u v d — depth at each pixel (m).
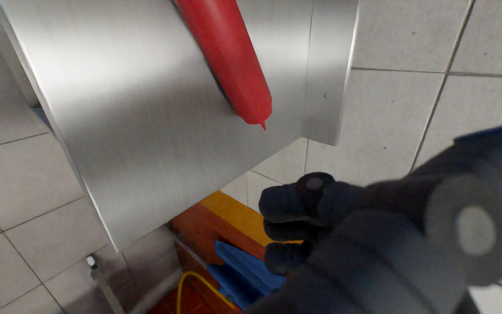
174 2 0.214
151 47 0.211
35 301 1.020
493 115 0.302
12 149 0.819
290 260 0.138
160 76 0.225
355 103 0.414
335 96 0.418
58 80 0.168
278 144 0.439
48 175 0.921
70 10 0.162
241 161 0.366
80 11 0.166
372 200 0.062
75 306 1.167
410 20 0.322
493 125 0.305
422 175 0.061
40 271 1.001
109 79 0.193
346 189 0.101
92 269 1.115
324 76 0.418
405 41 0.334
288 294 0.052
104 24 0.179
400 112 0.372
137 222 0.254
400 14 0.327
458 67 0.307
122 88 0.202
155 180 0.256
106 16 0.179
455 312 0.055
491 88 0.294
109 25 0.182
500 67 0.282
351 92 0.412
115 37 0.187
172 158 0.264
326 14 0.377
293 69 0.401
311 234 0.132
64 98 0.174
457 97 0.319
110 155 0.211
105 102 0.196
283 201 0.114
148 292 1.518
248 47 0.232
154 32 0.209
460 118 0.325
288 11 0.344
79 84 0.178
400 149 0.393
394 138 0.393
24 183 0.872
